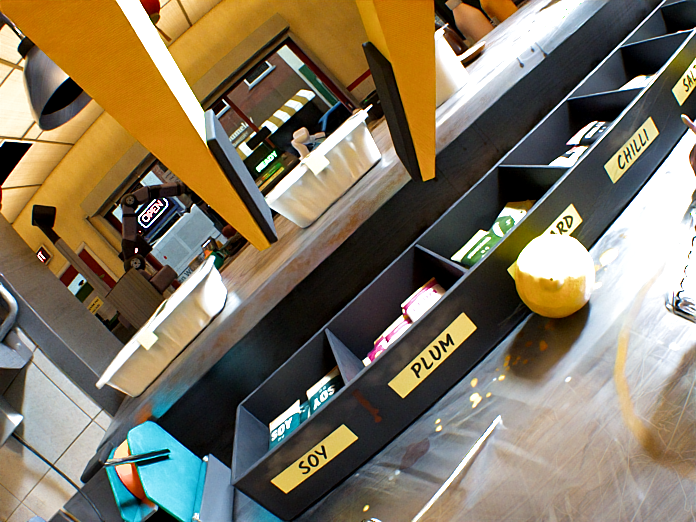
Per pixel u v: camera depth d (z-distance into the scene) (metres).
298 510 0.408
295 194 0.565
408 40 0.080
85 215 4.781
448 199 0.700
